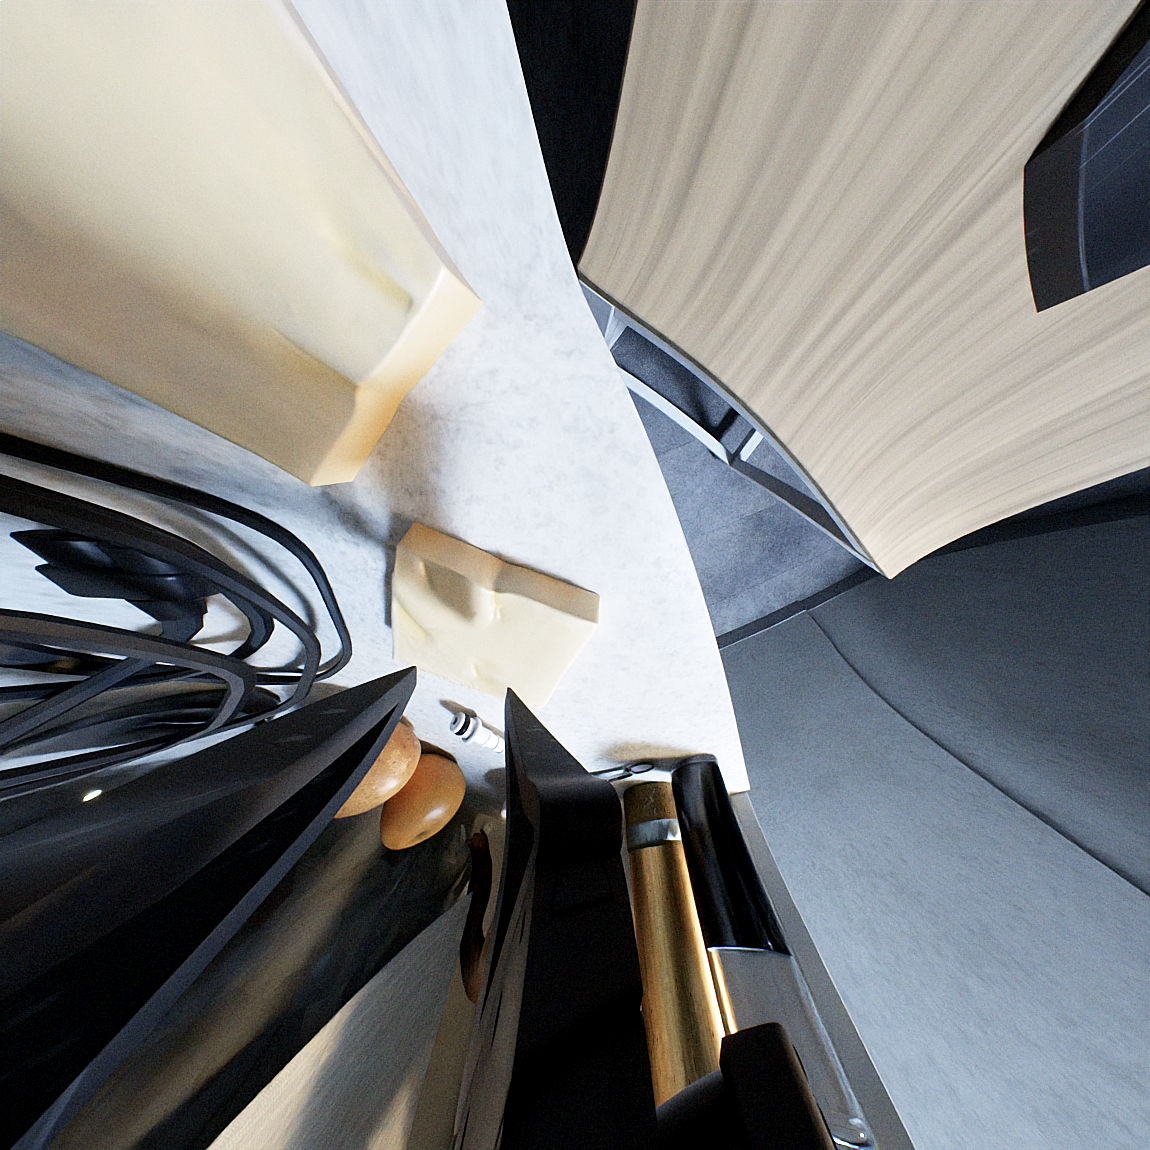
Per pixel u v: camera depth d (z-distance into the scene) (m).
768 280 0.157
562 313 0.092
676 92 0.131
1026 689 0.691
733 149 0.138
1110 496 0.987
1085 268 0.172
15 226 0.073
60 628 0.110
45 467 0.115
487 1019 0.052
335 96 0.063
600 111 0.502
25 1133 0.052
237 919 0.061
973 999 0.496
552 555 0.146
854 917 0.532
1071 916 0.523
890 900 0.535
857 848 0.568
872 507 0.247
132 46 0.063
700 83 0.132
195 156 0.066
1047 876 0.539
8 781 0.146
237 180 0.066
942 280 0.169
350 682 0.195
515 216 0.079
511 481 0.126
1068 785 0.600
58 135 0.068
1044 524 0.990
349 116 0.065
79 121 0.067
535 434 0.117
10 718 0.142
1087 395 0.213
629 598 0.162
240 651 0.149
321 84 0.062
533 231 0.081
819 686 0.834
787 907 0.303
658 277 0.153
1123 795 0.593
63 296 0.077
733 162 0.139
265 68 0.062
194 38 0.062
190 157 0.066
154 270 0.073
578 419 0.115
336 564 0.140
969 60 0.143
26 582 0.138
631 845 0.264
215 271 0.072
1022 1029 0.487
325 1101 0.209
